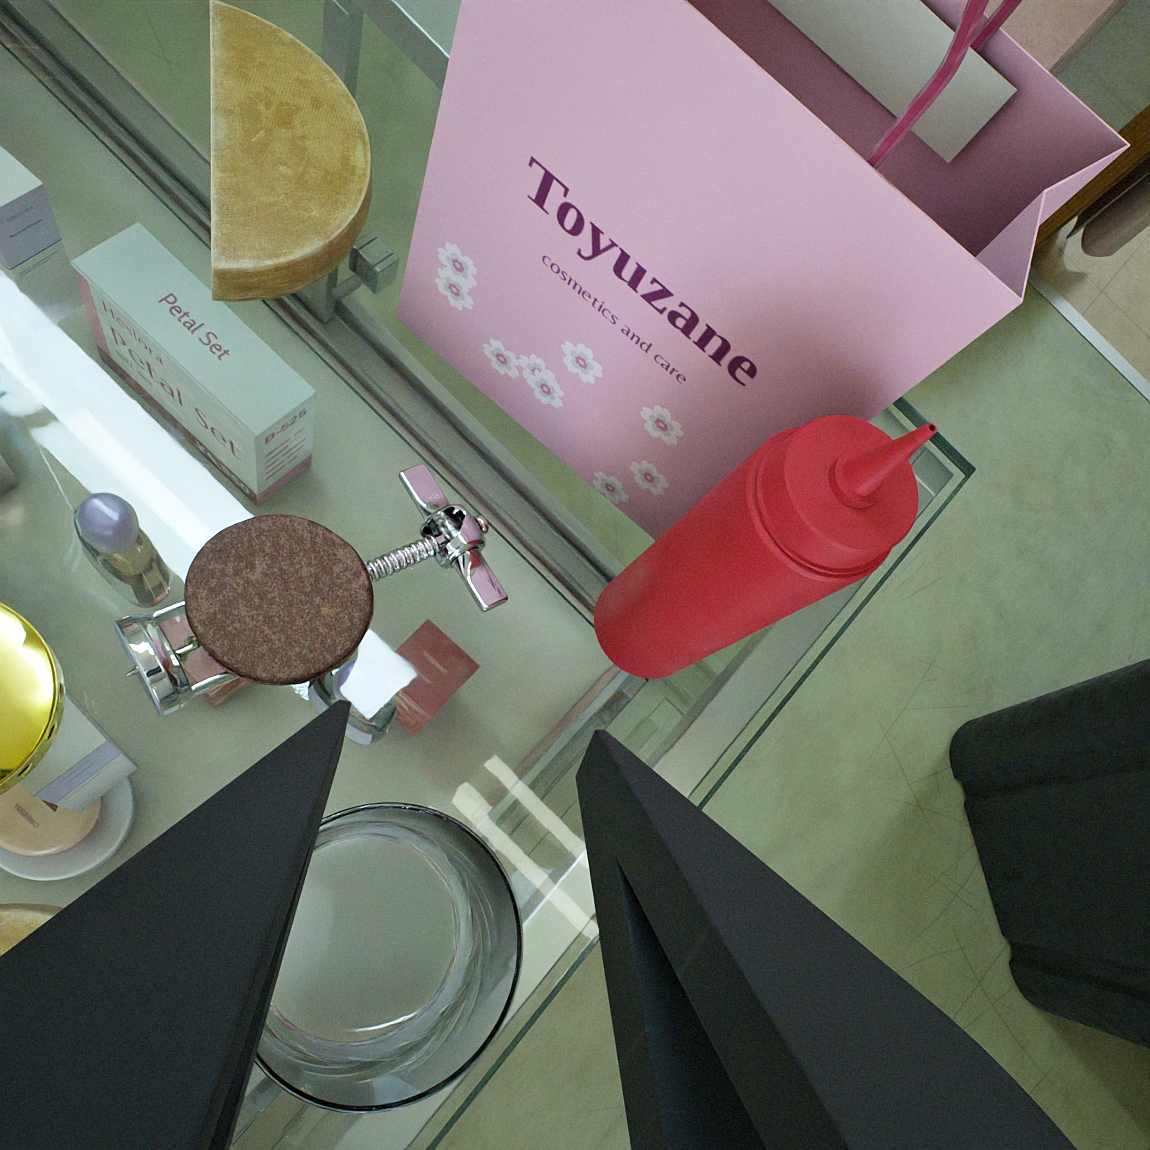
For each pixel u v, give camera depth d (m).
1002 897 1.456
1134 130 1.612
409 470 0.404
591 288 0.340
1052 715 1.298
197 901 0.077
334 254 0.418
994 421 1.804
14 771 0.308
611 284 0.332
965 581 1.669
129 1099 0.059
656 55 0.256
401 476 0.402
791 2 0.299
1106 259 2.045
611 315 0.344
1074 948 1.311
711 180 0.275
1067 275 1.992
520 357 0.399
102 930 0.071
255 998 0.077
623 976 0.109
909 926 1.438
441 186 0.349
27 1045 0.061
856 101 0.315
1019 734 1.364
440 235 0.371
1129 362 1.970
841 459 0.270
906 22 0.284
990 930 1.479
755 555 0.285
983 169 0.306
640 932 0.109
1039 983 1.399
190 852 0.082
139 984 0.067
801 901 0.096
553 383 0.399
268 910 0.078
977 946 1.464
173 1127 0.058
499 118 0.307
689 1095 0.099
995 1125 0.073
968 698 1.596
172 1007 0.066
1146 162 1.845
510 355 0.403
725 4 0.317
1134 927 1.196
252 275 0.397
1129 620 1.759
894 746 1.524
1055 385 1.884
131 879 0.077
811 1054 0.076
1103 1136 1.434
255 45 0.422
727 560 0.298
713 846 0.103
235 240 0.393
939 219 0.328
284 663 0.339
